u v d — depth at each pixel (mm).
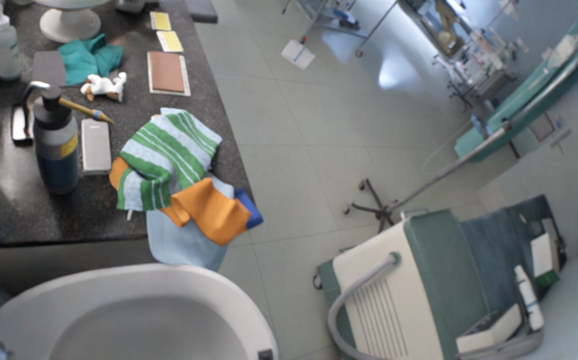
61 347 524
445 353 831
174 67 833
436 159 2501
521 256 1173
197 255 636
